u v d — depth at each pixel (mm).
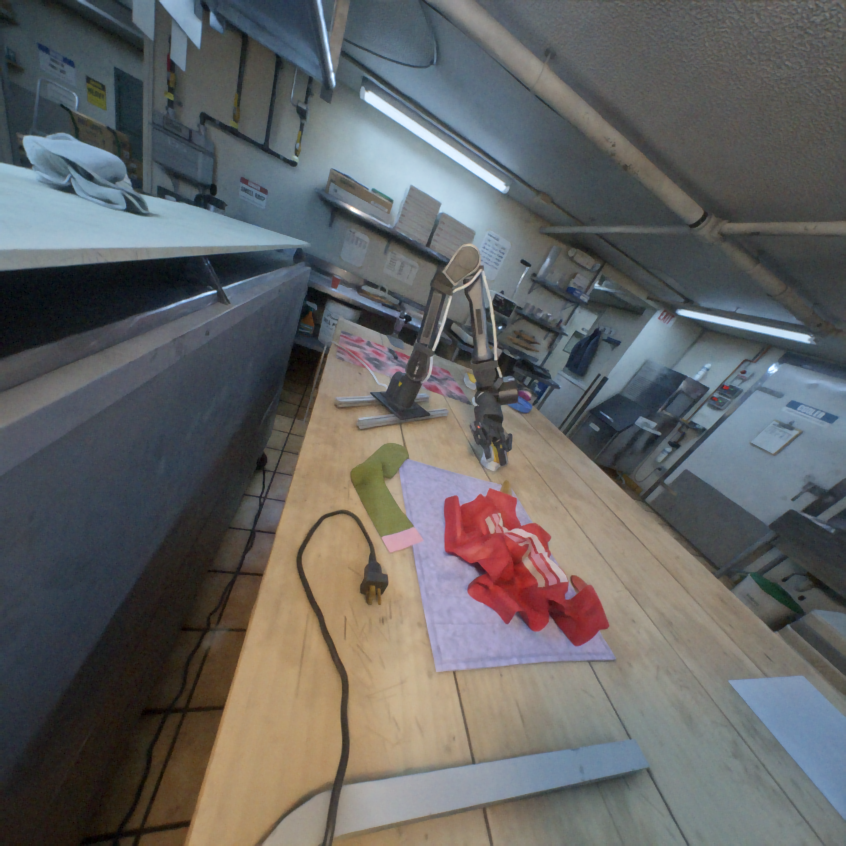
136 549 400
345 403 773
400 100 1958
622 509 981
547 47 1102
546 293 3136
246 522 1329
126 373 269
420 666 339
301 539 410
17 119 3894
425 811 232
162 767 718
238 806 214
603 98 1198
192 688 846
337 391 835
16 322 228
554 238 2871
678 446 3624
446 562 476
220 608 1027
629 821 301
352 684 300
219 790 216
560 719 354
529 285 3062
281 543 393
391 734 281
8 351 197
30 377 207
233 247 520
